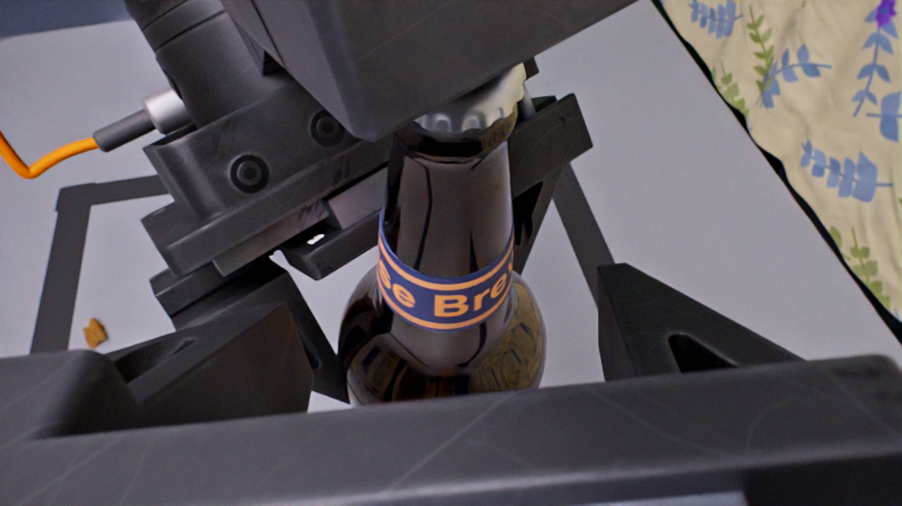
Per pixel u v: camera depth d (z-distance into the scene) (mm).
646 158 723
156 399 59
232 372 76
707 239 651
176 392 63
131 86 827
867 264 604
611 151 731
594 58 836
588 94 793
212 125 143
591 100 786
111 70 848
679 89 794
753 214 670
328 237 158
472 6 57
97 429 50
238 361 78
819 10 604
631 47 848
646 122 759
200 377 68
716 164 715
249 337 82
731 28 749
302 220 159
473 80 61
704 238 652
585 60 834
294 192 149
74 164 742
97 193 713
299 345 101
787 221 663
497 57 61
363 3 52
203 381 68
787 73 662
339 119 61
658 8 1244
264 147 148
